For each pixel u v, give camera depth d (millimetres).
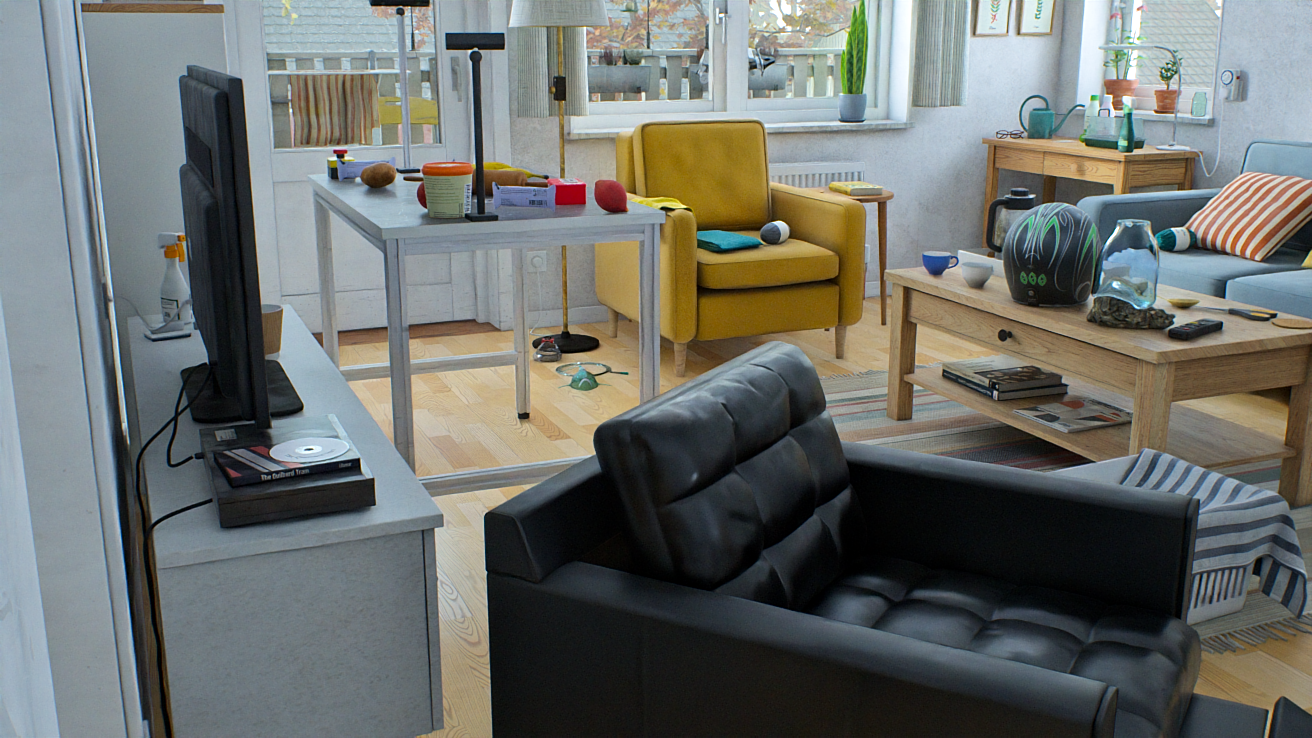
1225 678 2432
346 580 1867
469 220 2778
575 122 5374
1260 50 5035
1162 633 1802
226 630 1814
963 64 5755
